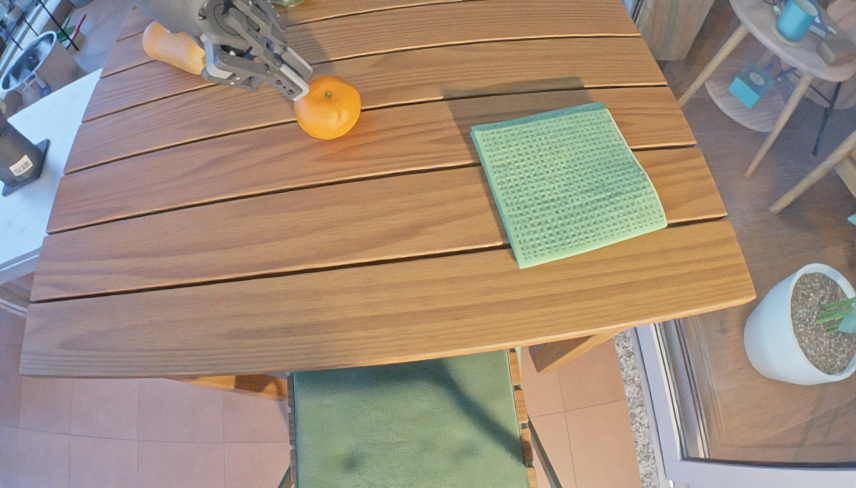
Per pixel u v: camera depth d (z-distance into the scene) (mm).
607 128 407
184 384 1045
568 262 365
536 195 383
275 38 349
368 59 477
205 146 438
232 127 447
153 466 950
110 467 943
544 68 460
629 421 966
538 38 486
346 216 393
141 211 409
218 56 281
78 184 432
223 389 732
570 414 985
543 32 486
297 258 378
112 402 1022
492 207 390
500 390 567
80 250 393
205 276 374
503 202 382
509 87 449
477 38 484
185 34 460
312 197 403
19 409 1001
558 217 373
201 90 477
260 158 426
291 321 354
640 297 349
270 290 366
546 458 565
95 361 342
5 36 1278
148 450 968
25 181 486
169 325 355
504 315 349
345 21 511
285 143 432
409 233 383
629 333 1057
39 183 488
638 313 343
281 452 972
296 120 448
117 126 465
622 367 1023
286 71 354
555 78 453
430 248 376
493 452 534
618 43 477
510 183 389
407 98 448
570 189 383
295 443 559
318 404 569
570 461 938
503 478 525
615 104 436
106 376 339
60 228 408
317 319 354
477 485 521
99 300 368
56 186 482
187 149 439
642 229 362
